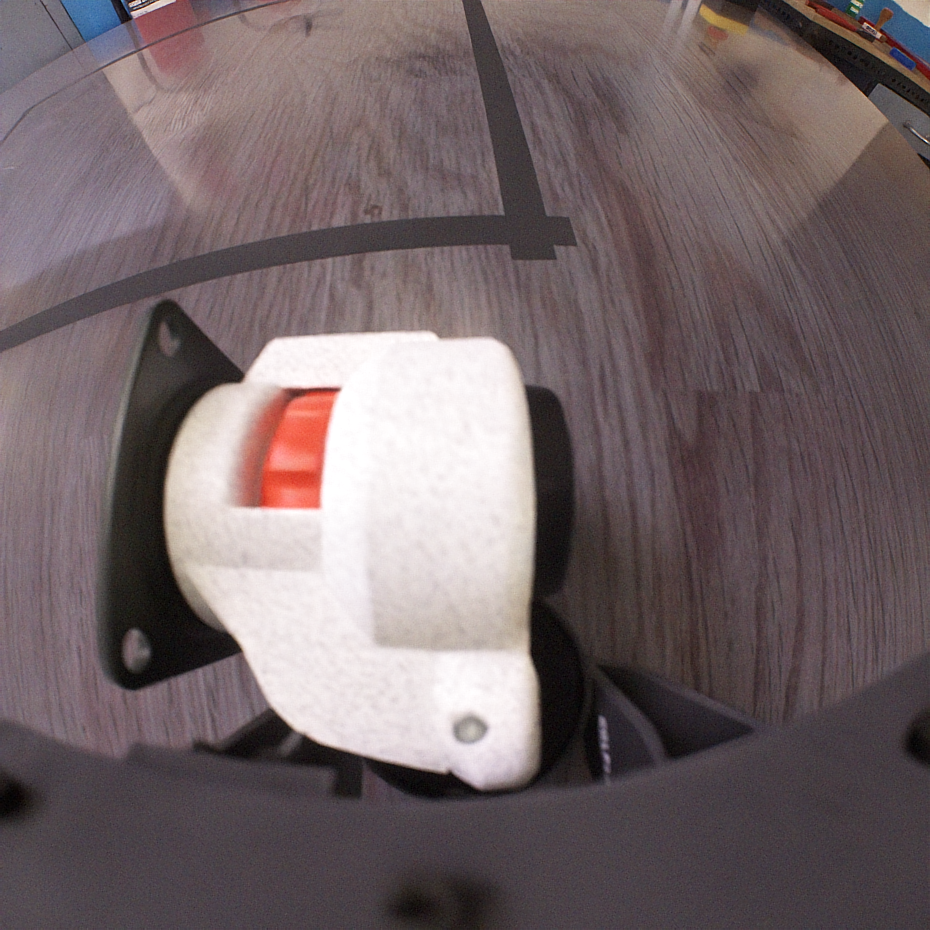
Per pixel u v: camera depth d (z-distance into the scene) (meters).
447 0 0.236
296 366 0.085
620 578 0.125
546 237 0.154
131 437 0.058
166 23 0.271
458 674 0.062
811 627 0.121
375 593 0.058
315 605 0.063
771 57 0.254
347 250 0.151
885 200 0.193
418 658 0.062
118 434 0.055
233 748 0.062
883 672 0.116
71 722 0.104
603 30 0.225
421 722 0.060
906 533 0.130
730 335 0.147
